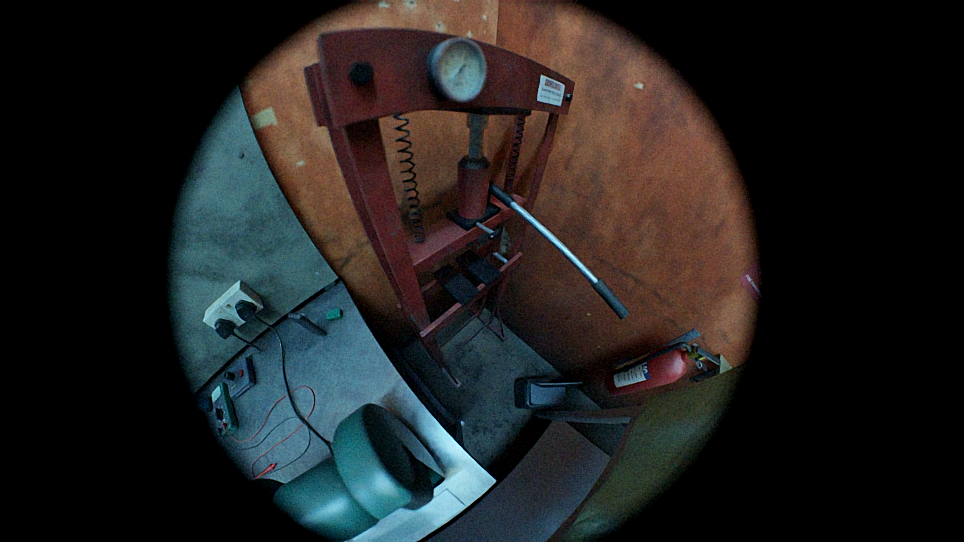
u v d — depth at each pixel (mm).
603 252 551
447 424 769
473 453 866
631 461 212
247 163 186
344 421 180
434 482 207
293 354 381
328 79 85
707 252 272
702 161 194
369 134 157
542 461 674
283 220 305
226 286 249
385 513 96
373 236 354
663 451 161
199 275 183
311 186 342
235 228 225
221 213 187
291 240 343
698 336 354
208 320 207
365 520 106
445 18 229
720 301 267
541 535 394
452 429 698
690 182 244
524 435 927
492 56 152
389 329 969
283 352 379
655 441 197
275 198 267
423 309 482
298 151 274
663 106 198
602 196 459
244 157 176
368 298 715
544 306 942
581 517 167
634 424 290
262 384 312
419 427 317
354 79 95
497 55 154
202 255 178
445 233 432
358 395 346
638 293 508
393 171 477
